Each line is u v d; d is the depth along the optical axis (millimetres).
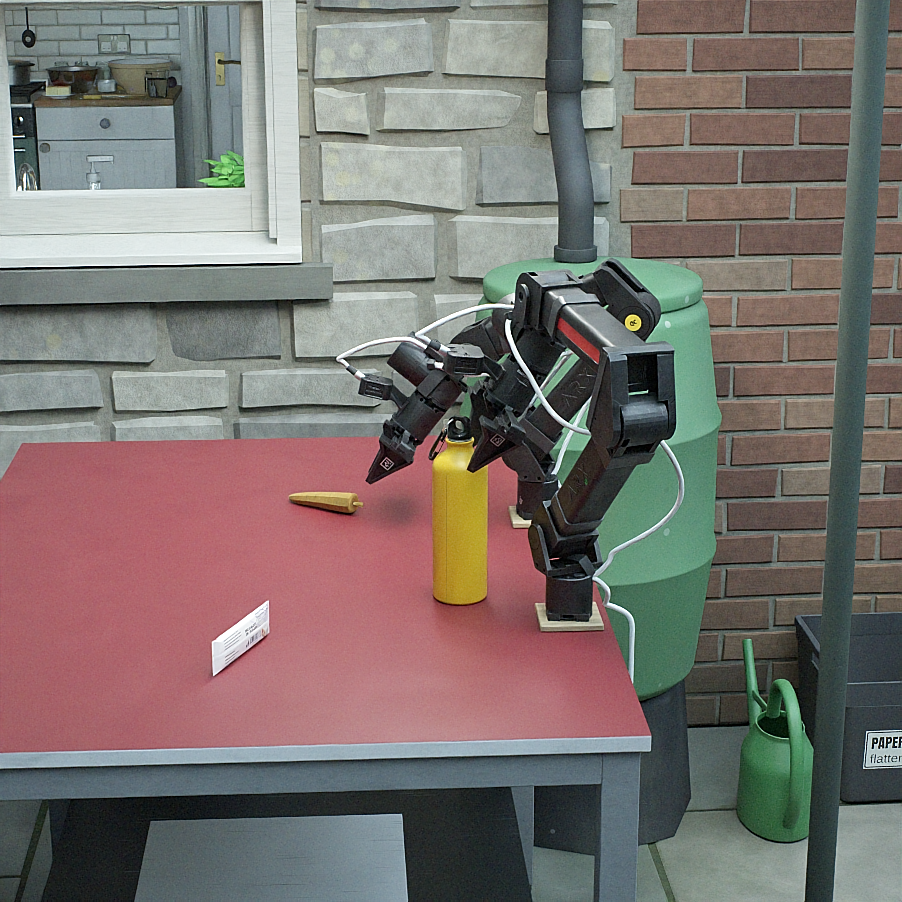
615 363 2152
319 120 3690
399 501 2899
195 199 3814
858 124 2414
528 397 2409
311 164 3729
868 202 2438
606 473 2245
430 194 3753
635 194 3792
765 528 4024
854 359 2498
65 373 3807
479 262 3790
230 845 2847
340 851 2829
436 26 3671
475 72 3691
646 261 3609
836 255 3867
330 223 3766
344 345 3823
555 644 2351
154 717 2145
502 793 3339
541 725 2124
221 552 2678
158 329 3801
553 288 2323
